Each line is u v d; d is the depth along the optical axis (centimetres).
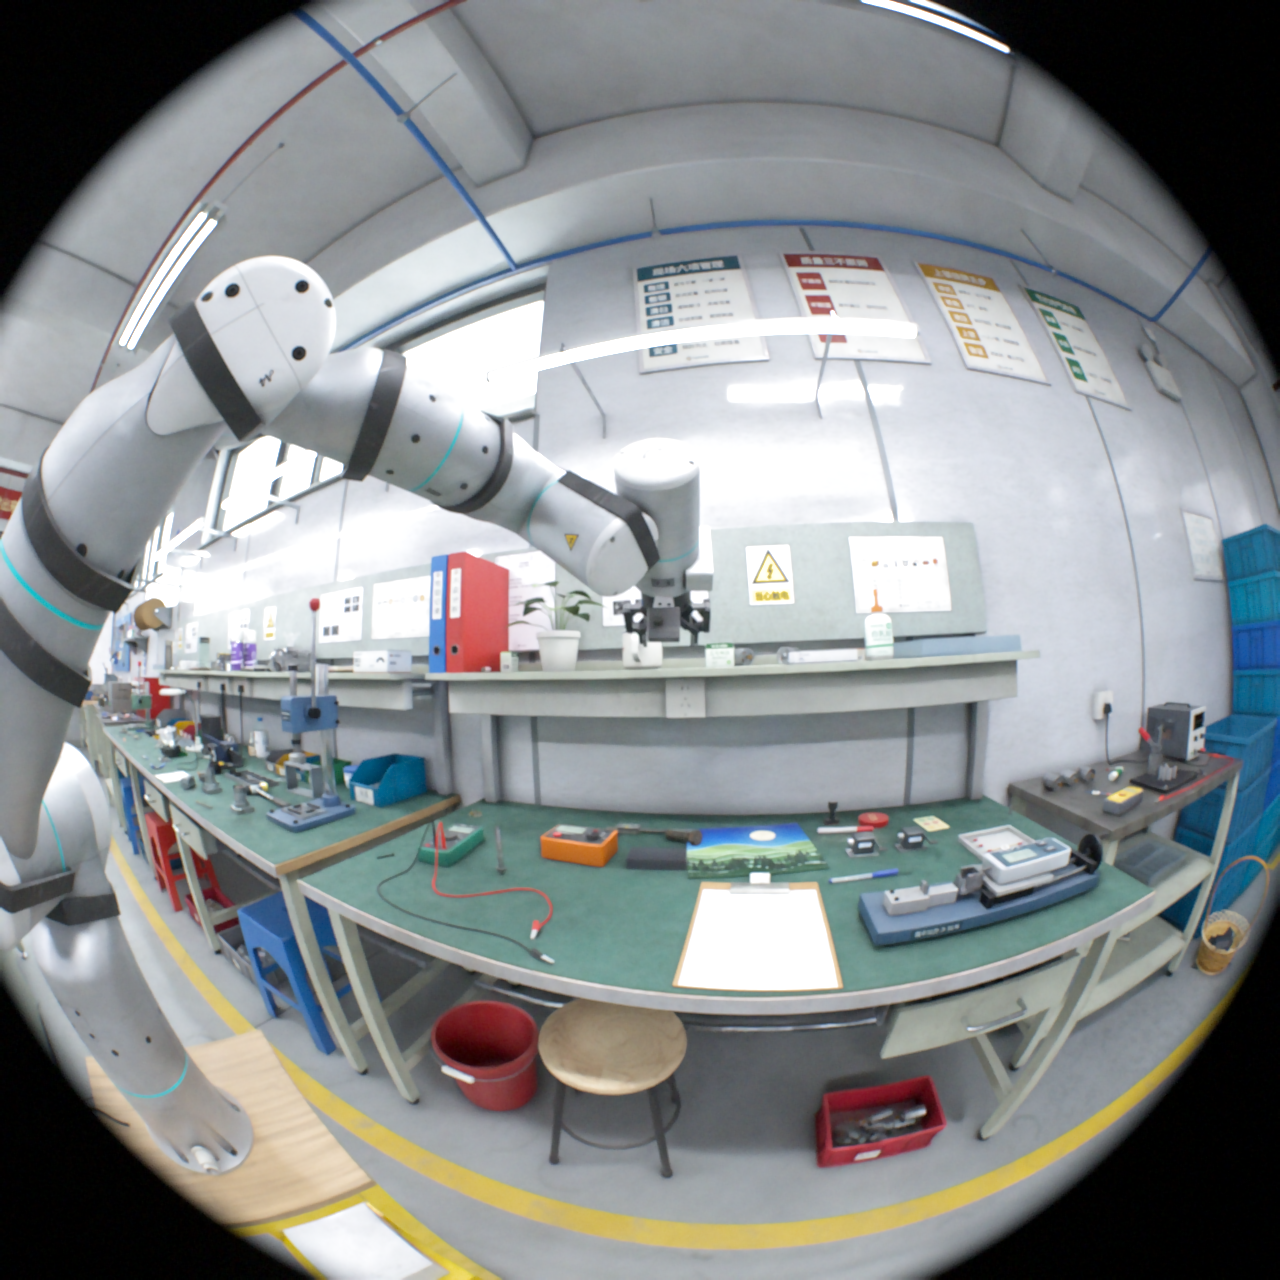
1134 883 26.7
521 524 48.8
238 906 110.2
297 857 71.3
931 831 79.2
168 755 122.3
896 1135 38.2
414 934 53.4
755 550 111.9
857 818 97.5
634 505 41.6
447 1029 79.1
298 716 95.5
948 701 81.6
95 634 11.5
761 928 55.8
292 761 93.5
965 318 97.6
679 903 67.2
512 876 78.1
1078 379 82.1
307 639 157.1
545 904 67.4
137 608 214.9
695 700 94.4
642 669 96.7
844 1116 51.7
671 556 51.4
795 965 44.9
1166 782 43.0
